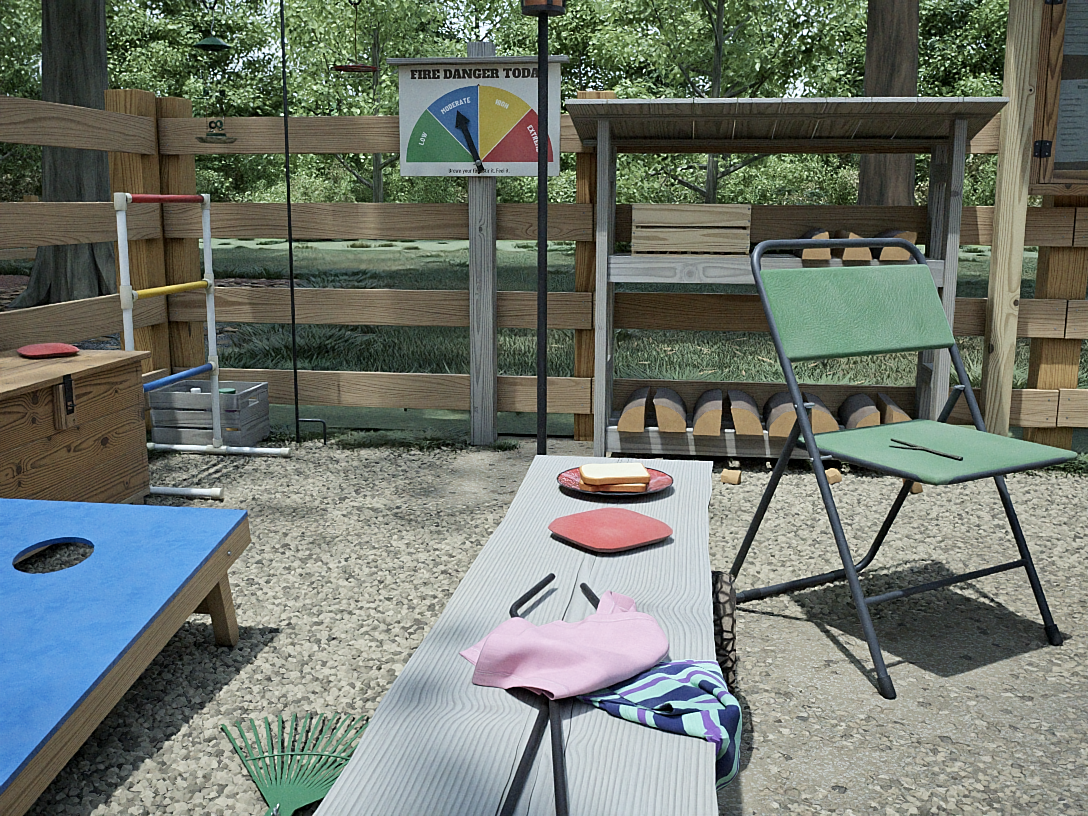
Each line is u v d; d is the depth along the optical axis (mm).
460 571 2762
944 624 2404
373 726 1010
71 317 3640
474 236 4017
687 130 3795
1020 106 3670
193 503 3357
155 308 4208
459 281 12123
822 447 2211
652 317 4093
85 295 8886
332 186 24608
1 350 3274
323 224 4207
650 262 3695
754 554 2899
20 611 1895
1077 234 3825
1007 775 1769
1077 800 1690
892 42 7063
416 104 3942
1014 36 3632
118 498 3137
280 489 3523
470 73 3895
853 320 2333
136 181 4131
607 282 3742
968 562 2823
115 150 3880
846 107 3453
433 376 4257
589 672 1048
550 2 2162
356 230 4193
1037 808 1668
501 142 3924
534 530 1619
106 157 9139
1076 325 3882
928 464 2056
